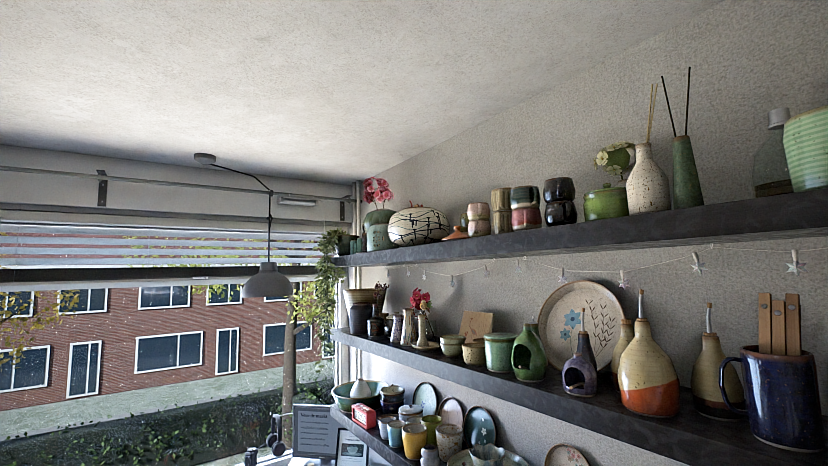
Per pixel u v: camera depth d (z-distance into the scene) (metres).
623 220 0.683
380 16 0.799
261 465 1.936
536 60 0.984
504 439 1.229
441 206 1.562
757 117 0.730
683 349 0.818
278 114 1.265
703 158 0.802
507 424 1.221
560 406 0.775
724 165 0.771
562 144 1.092
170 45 0.877
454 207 1.491
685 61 0.837
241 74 1.011
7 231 1.495
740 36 0.757
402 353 1.290
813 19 0.672
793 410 0.522
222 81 1.044
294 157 1.725
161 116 1.255
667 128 0.862
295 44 0.887
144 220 1.713
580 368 0.776
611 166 0.843
